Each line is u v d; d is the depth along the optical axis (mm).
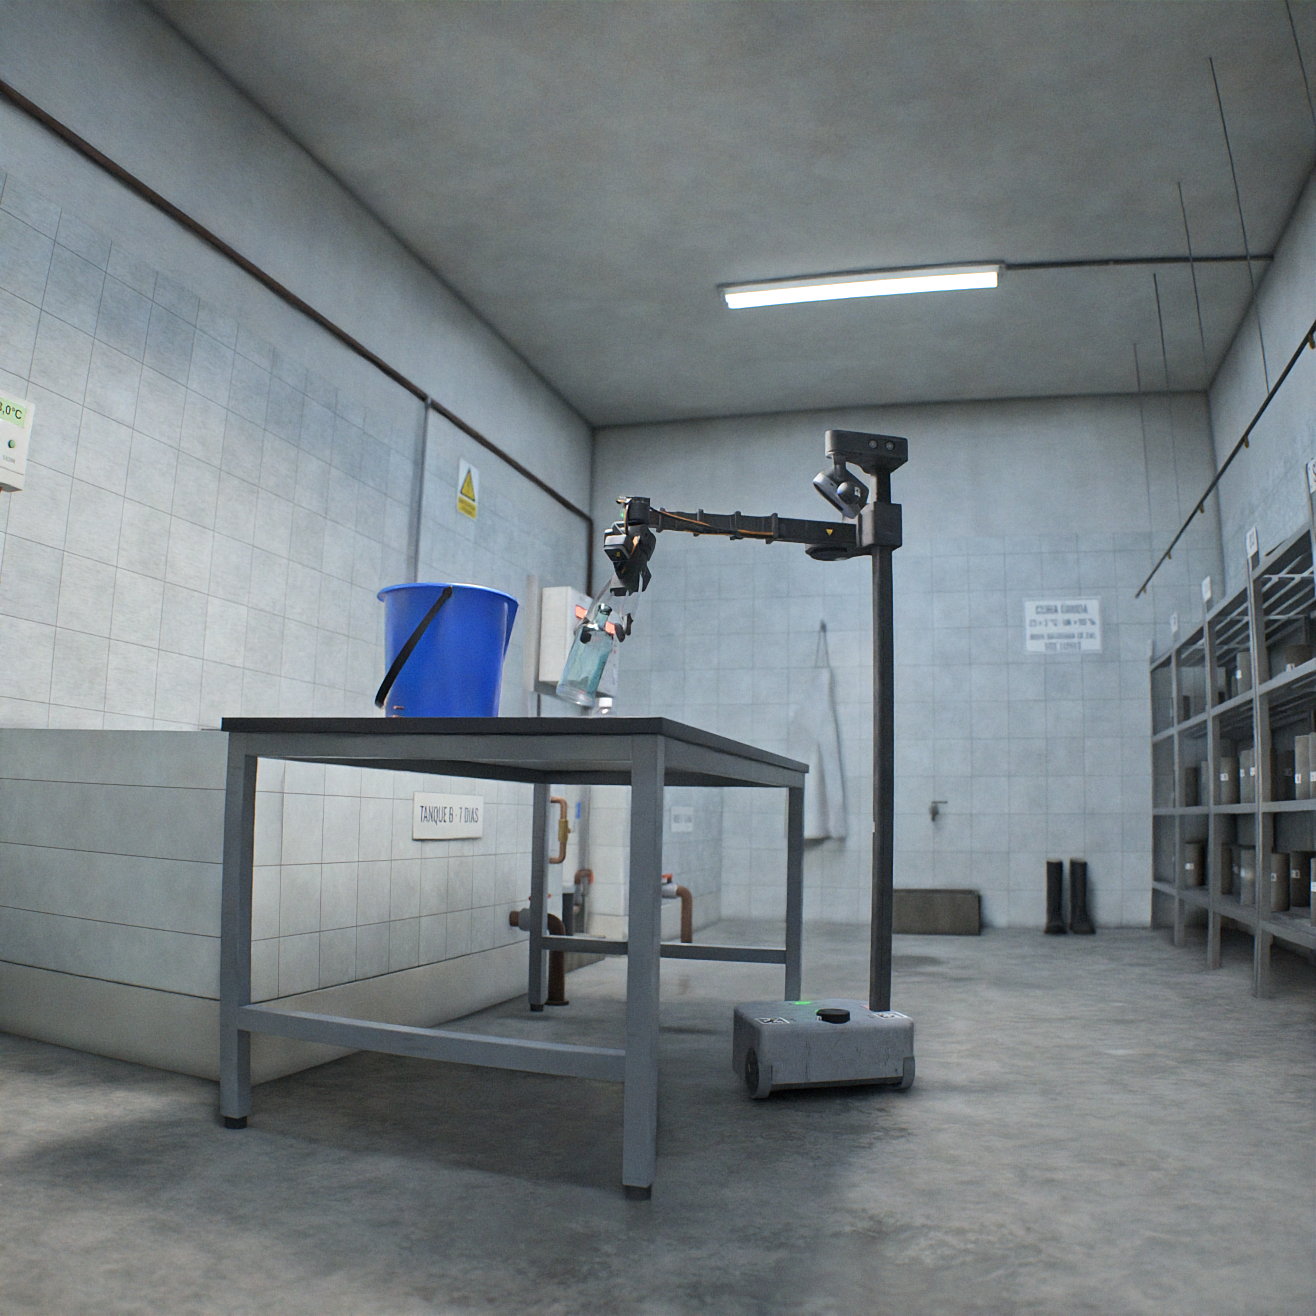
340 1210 1393
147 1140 1605
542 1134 1827
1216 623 4016
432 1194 1489
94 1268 1101
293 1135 1722
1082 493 5594
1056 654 5533
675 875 4981
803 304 4801
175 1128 1688
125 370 2793
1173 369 5217
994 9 2782
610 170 3759
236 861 1778
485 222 4132
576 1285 1193
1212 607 3889
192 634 3089
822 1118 1955
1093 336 4925
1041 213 3884
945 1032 2760
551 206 4014
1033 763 5499
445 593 1947
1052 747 5479
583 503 6326
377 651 4115
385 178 3794
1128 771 5344
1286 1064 2165
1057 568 5587
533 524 5604
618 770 2963
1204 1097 1958
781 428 6149
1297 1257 1150
